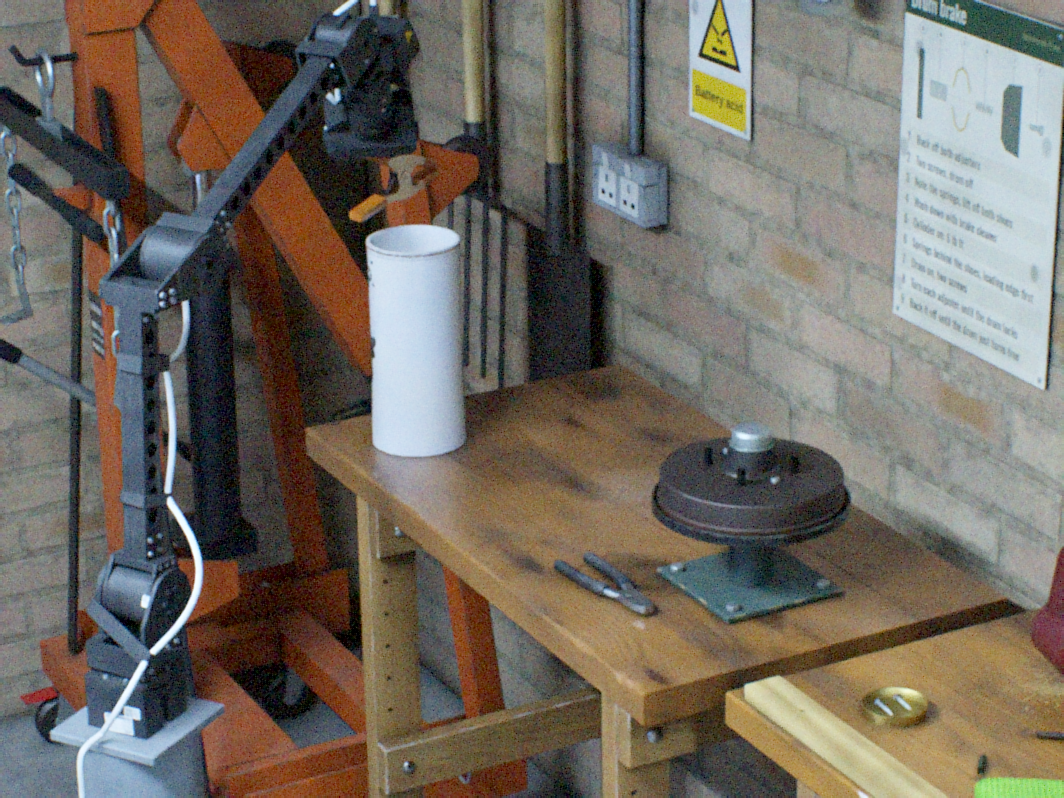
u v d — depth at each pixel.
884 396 3.485
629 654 3.094
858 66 3.400
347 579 4.850
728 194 3.729
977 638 3.118
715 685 3.048
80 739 3.230
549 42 3.975
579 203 4.112
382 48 3.437
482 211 4.409
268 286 4.606
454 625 4.241
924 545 3.464
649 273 3.964
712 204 3.771
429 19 4.456
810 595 3.211
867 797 2.792
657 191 3.858
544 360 4.202
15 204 4.499
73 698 4.563
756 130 3.635
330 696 4.556
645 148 3.906
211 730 4.373
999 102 3.150
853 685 3.016
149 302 3.111
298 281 4.789
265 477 4.882
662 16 3.800
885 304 3.442
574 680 4.426
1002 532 3.313
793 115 3.550
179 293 3.137
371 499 3.585
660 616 3.184
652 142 3.885
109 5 3.955
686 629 3.152
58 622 4.775
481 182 3.985
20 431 4.630
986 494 3.324
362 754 4.256
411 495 3.524
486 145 3.978
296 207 4.211
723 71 3.669
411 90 4.564
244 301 4.754
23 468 4.654
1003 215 3.182
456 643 4.257
